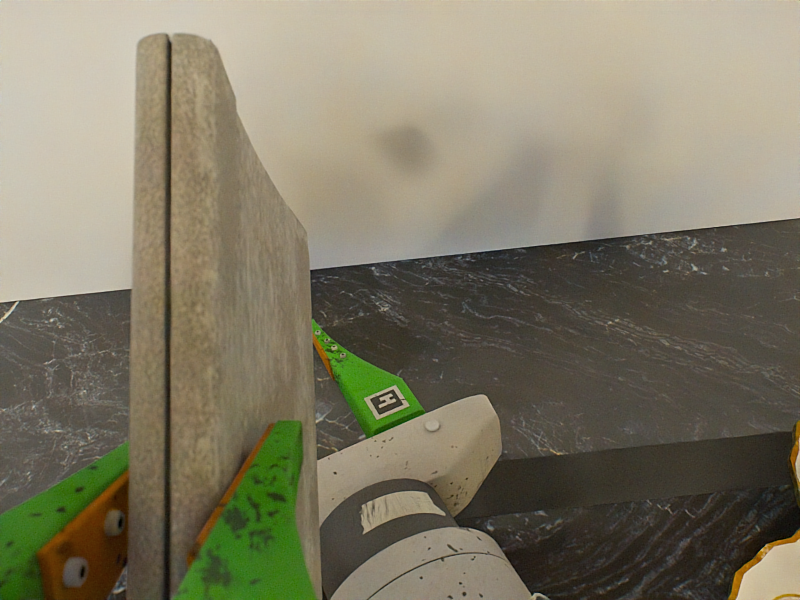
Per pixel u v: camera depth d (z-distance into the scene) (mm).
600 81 431
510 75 421
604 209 521
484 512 406
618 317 496
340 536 208
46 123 413
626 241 545
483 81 422
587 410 448
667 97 446
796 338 477
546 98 437
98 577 72
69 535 66
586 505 406
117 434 451
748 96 452
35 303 529
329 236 512
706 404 447
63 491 74
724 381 457
